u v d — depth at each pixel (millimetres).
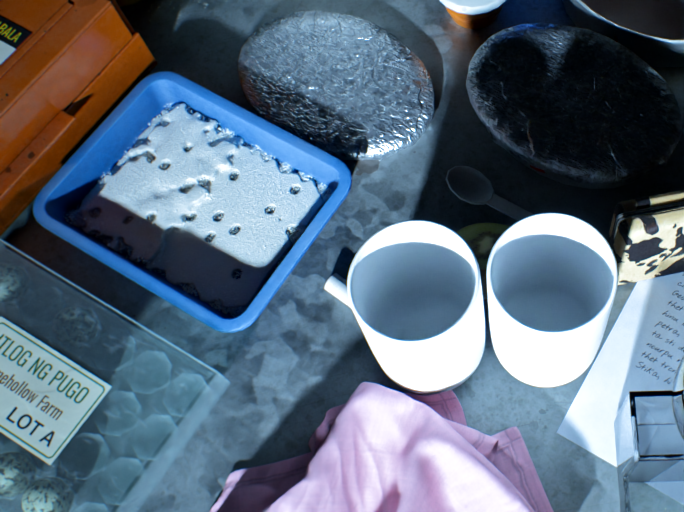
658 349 560
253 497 514
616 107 590
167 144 606
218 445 529
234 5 678
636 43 632
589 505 517
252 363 552
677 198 509
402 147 617
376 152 610
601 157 572
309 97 626
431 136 628
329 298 572
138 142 607
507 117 585
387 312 548
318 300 571
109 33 584
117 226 578
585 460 529
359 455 507
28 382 501
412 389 523
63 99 574
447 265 514
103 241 578
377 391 515
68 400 497
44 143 564
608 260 468
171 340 558
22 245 585
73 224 583
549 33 617
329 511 486
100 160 596
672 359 557
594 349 502
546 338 444
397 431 513
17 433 488
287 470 522
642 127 584
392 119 618
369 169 615
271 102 623
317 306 570
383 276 507
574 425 538
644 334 564
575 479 524
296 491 472
